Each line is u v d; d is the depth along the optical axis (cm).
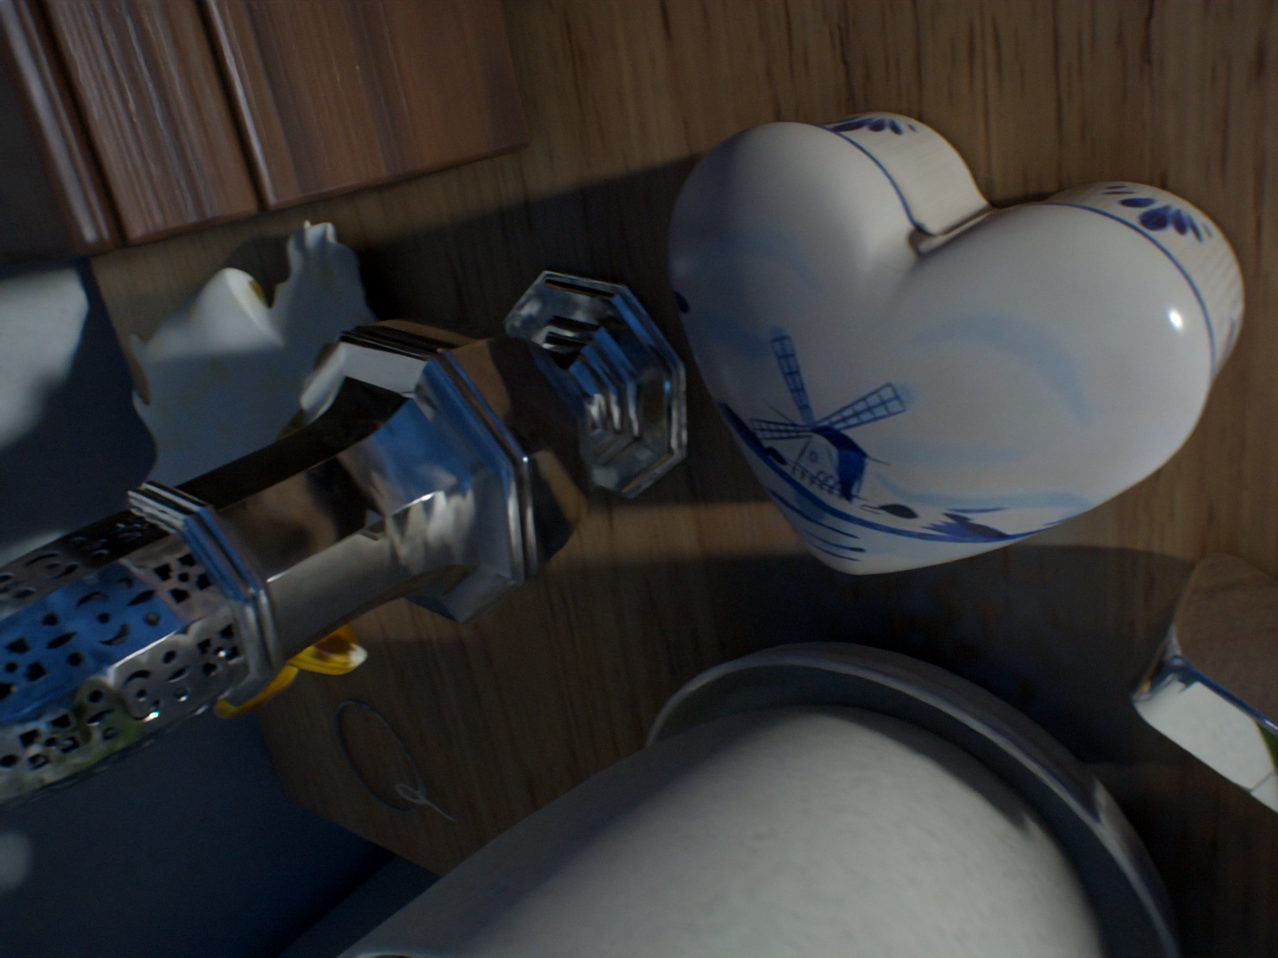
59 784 15.5
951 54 17.8
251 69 18.0
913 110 18.6
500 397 20.0
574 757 32.8
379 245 28.7
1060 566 20.3
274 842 50.6
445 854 40.7
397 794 41.1
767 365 16.7
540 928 15.7
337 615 18.5
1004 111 17.7
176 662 16.1
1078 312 13.9
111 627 15.4
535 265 25.5
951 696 21.2
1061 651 21.0
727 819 17.8
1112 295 13.8
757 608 25.6
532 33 22.9
